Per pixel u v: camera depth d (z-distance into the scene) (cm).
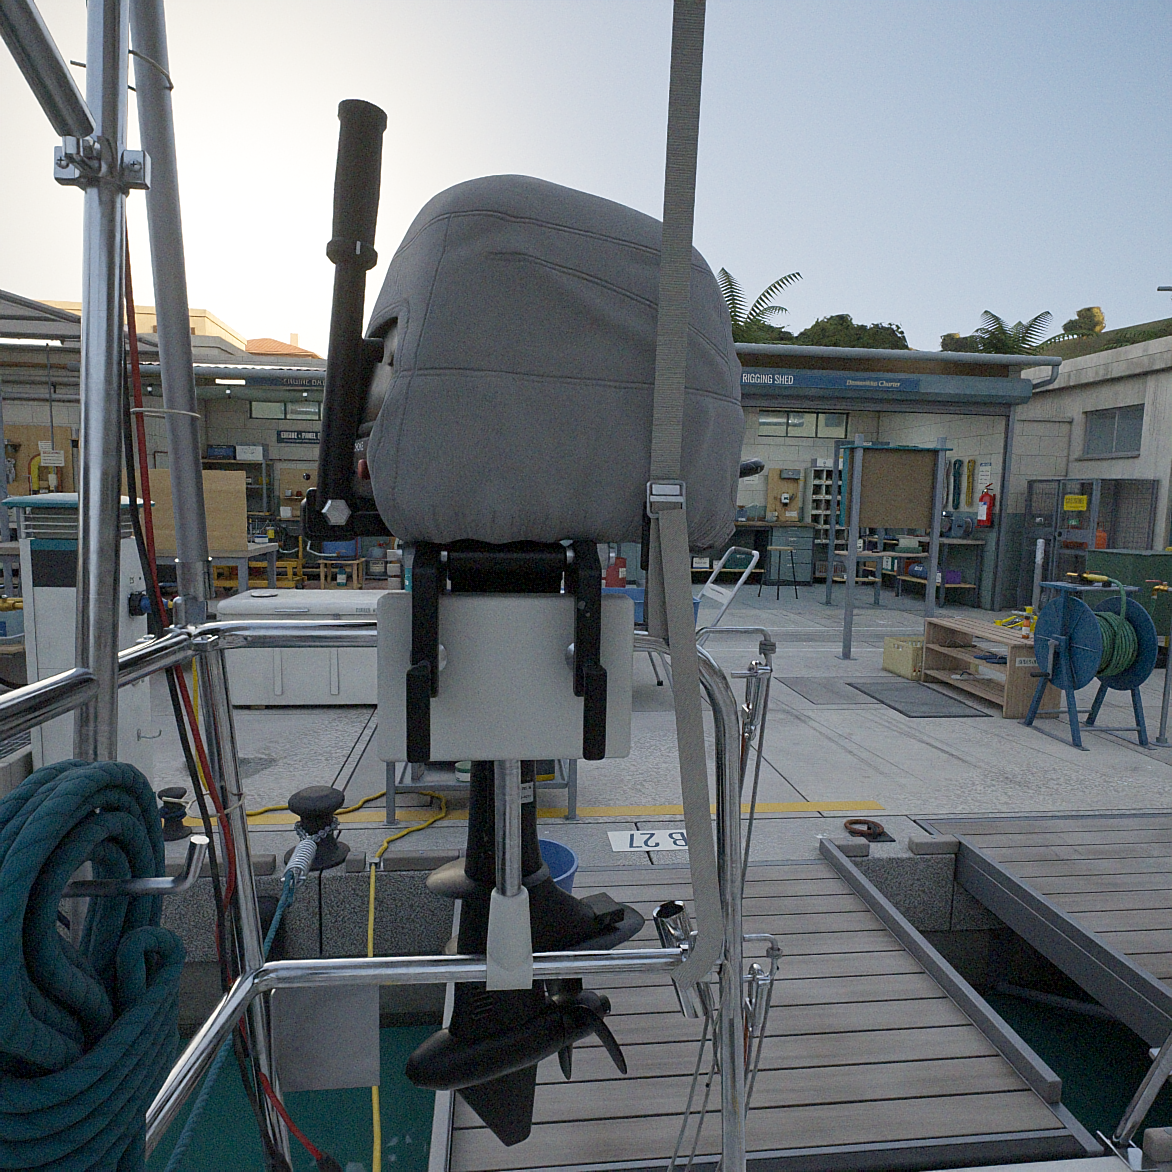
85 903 51.2
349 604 432.3
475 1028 89.9
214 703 70.9
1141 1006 198.1
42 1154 31.6
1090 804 325.0
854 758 376.7
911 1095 163.1
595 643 69.6
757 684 76.9
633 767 357.3
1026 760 379.4
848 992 196.8
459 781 297.4
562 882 200.4
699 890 76.3
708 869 76.2
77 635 52.0
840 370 862.3
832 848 266.9
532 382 69.2
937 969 201.7
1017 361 837.0
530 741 74.5
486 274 68.2
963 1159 147.6
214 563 507.3
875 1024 185.0
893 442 1138.7
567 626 73.6
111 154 52.7
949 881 276.4
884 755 382.2
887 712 460.7
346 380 66.3
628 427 74.9
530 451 68.6
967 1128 154.8
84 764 38.5
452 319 67.6
